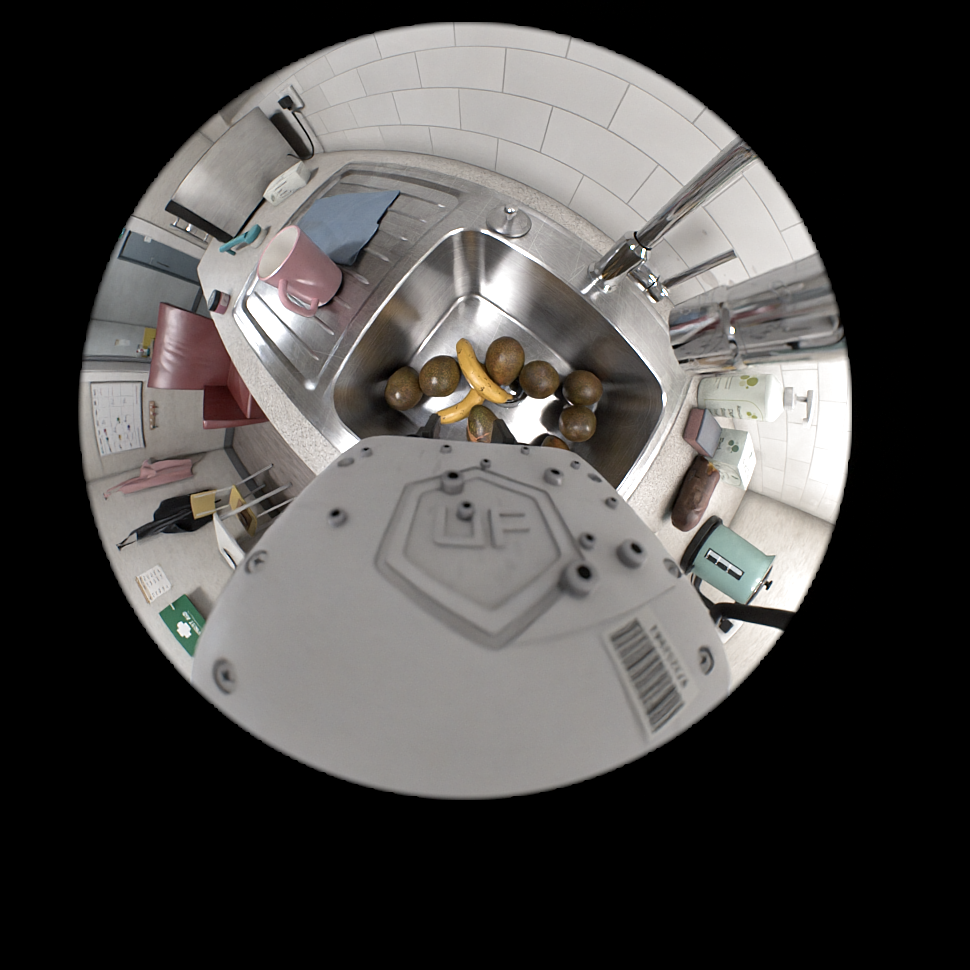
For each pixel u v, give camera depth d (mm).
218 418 545
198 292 1035
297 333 213
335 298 205
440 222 189
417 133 128
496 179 179
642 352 192
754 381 85
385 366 300
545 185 163
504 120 81
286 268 118
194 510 457
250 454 1233
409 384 297
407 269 196
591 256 184
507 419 367
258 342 210
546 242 186
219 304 186
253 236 168
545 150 107
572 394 305
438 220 194
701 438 164
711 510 205
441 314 344
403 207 193
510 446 68
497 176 178
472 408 314
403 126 113
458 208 185
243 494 1051
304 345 211
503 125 89
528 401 363
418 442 65
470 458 57
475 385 300
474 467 53
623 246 118
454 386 300
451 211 189
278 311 211
